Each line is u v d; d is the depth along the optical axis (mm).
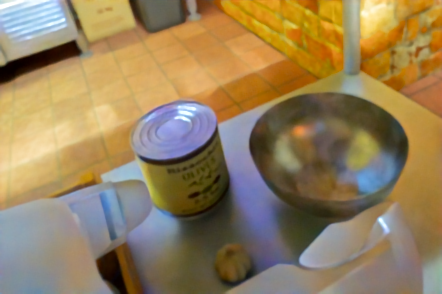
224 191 728
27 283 61
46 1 1685
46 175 1244
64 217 87
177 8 2031
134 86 1619
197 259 635
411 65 1275
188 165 645
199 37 1907
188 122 710
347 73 1001
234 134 881
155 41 1957
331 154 764
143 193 186
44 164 1292
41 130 1465
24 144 1405
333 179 722
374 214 108
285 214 679
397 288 78
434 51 1294
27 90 1749
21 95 1720
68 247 73
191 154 638
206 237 667
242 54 1691
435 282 543
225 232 669
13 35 1687
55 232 77
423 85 1302
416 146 759
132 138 696
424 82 1314
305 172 747
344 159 750
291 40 1525
